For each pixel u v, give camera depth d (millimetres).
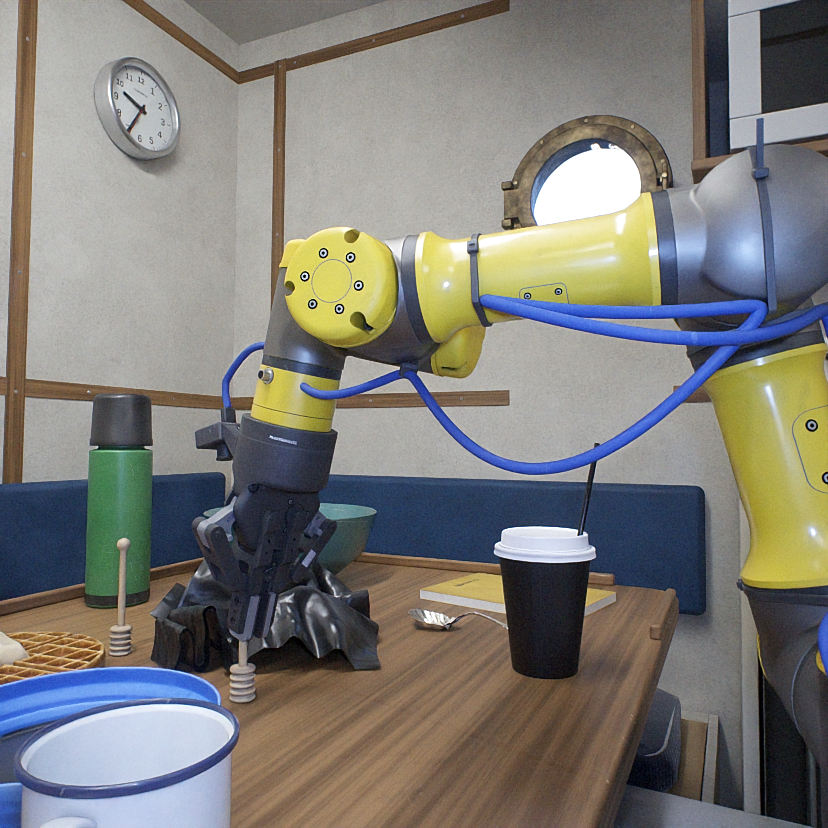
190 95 1806
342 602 684
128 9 1623
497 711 523
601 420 1502
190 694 498
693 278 326
